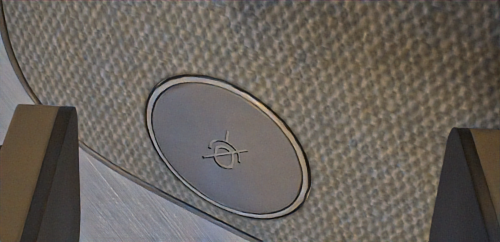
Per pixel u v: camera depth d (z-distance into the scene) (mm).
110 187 255
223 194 201
